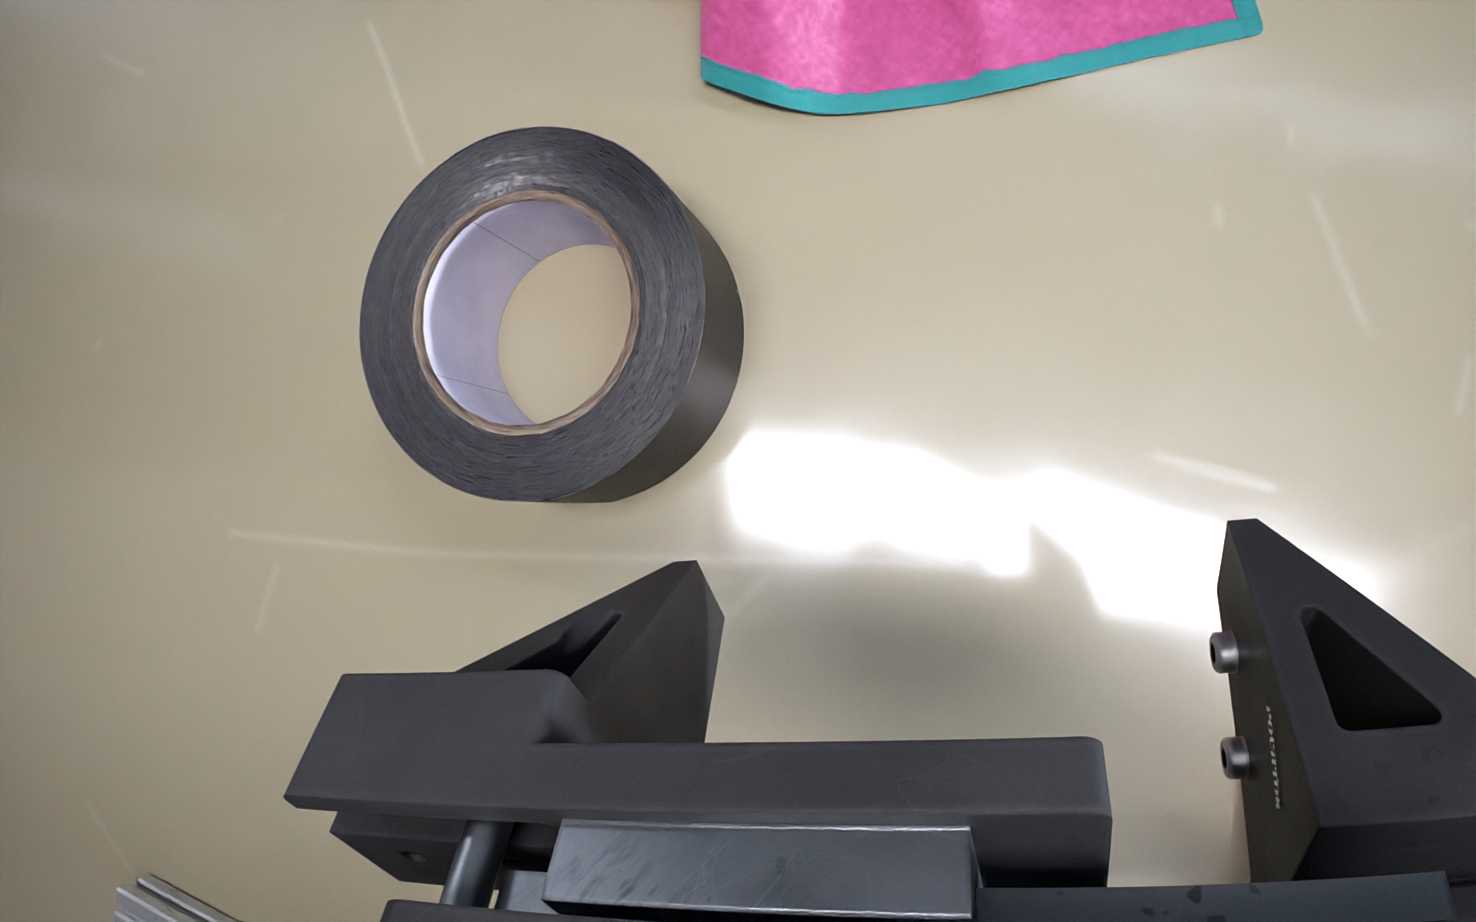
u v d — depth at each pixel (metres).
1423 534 0.267
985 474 0.299
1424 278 0.271
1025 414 0.297
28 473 0.399
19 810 0.391
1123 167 0.295
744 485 0.318
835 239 0.316
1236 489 0.281
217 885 0.360
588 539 0.330
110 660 0.380
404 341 0.295
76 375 0.395
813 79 0.314
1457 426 0.266
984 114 0.306
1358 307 0.275
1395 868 0.092
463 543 0.341
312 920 0.348
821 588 0.309
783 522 0.314
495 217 0.297
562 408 0.335
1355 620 0.102
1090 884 0.082
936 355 0.305
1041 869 0.080
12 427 0.404
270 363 0.368
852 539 0.308
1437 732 0.089
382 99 0.363
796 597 0.311
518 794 0.086
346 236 0.363
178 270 0.383
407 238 0.297
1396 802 0.085
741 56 0.312
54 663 0.389
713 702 0.315
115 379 0.388
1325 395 0.276
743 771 0.081
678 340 0.273
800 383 0.315
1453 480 0.265
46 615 0.391
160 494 0.378
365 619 0.349
